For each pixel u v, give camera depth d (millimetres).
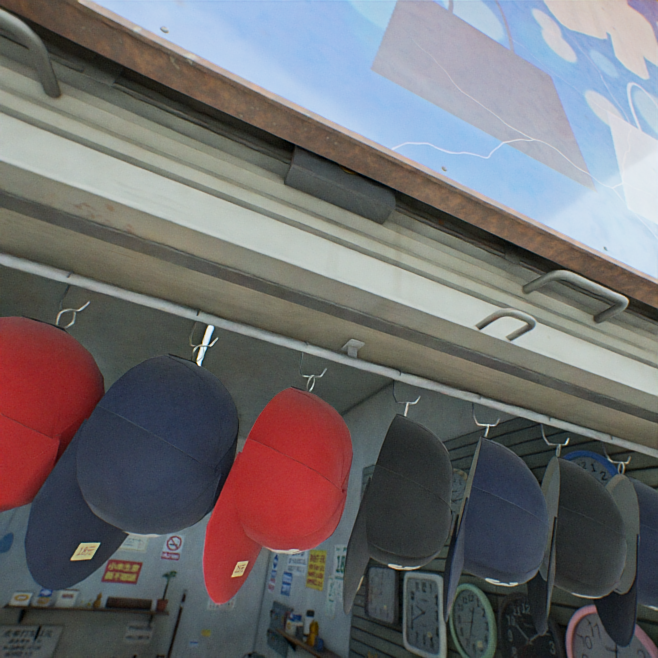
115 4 340
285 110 377
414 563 520
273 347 3009
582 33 865
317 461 471
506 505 562
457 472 2106
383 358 693
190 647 4303
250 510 463
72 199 312
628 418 797
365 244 447
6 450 379
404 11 563
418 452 539
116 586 4265
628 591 682
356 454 3547
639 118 782
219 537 457
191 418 438
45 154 339
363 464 3369
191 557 4622
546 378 477
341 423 537
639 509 685
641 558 659
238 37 389
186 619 4381
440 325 409
